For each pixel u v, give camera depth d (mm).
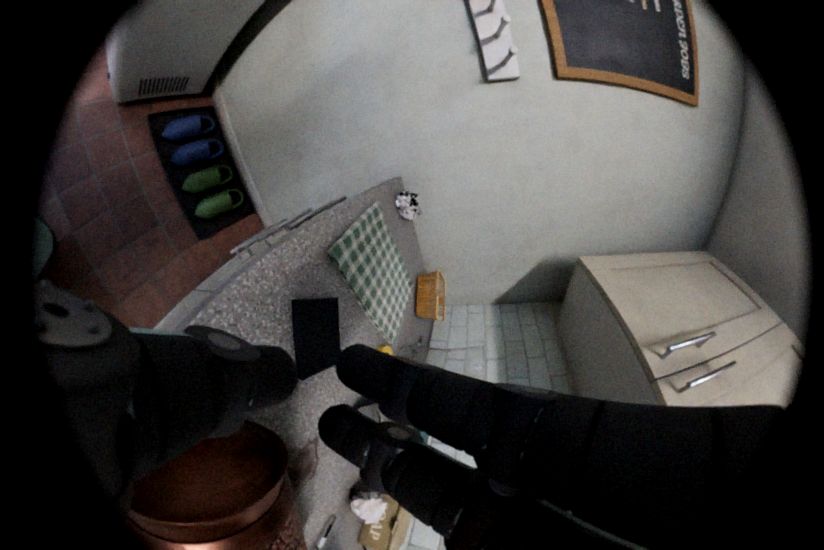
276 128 482
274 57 297
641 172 308
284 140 513
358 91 391
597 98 250
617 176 353
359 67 341
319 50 299
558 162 403
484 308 792
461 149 460
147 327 236
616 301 286
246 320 125
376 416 226
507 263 658
